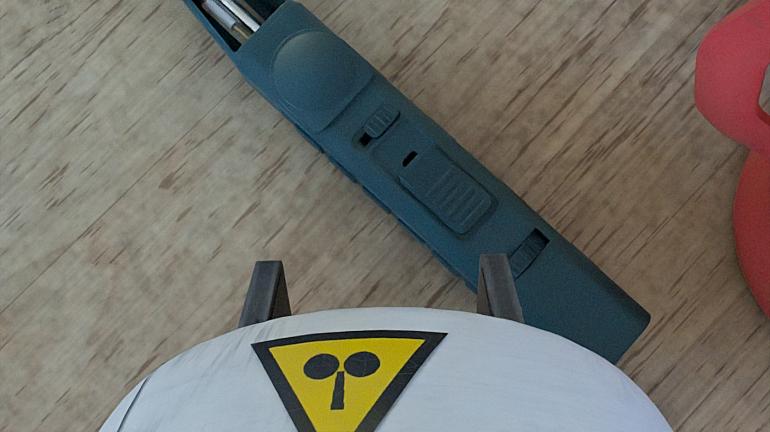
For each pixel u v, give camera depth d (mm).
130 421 64
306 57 142
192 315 158
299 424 54
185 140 164
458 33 167
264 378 60
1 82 166
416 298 159
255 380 60
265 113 164
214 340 71
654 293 158
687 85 165
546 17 167
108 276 160
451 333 65
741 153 162
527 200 161
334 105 143
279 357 62
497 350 63
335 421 54
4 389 157
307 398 57
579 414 59
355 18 167
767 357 156
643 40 166
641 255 159
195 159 163
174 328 158
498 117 164
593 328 138
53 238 161
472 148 163
